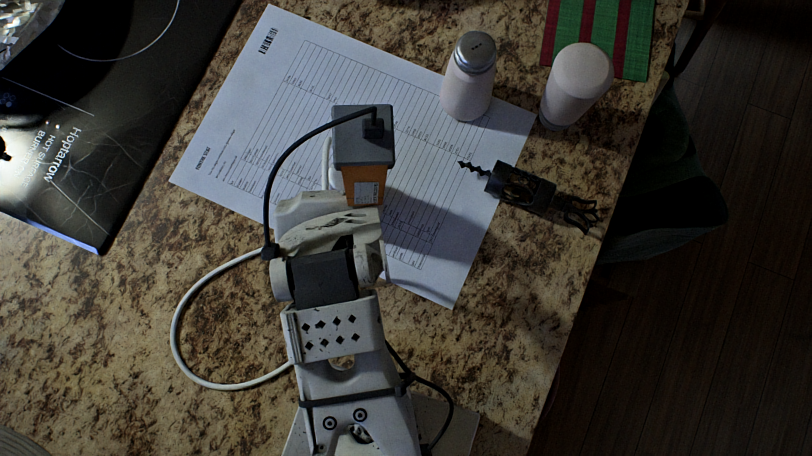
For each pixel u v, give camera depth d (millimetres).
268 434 562
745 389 1456
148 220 608
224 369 576
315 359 298
